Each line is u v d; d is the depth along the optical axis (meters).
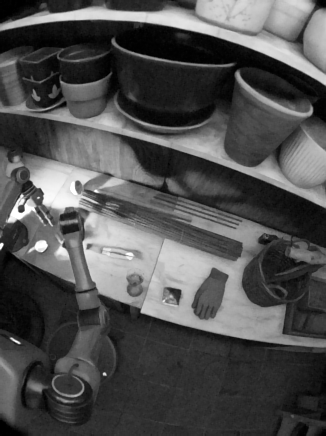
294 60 0.274
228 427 1.341
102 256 0.995
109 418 1.283
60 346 1.314
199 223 1.143
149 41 0.467
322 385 1.554
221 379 1.578
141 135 0.526
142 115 0.490
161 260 1.024
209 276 1.011
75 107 0.484
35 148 1.156
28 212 1.032
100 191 1.127
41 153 1.185
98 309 0.635
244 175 0.947
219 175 0.993
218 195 1.108
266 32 0.351
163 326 1.750
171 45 0.491
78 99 0.455
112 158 1.084
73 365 0.379
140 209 1.036
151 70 0.345
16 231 0.910
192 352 1.674
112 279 0.954
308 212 1.004
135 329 1.703
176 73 0.345
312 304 0.922
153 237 1.077
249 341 1.769
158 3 0.271
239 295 0.997
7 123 1.009
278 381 1.590
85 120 0.523
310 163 0.440
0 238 0.780
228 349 1.717
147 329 1.719
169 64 0.327
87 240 1.018
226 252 1.003
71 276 0.927
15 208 1.029
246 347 1.740
